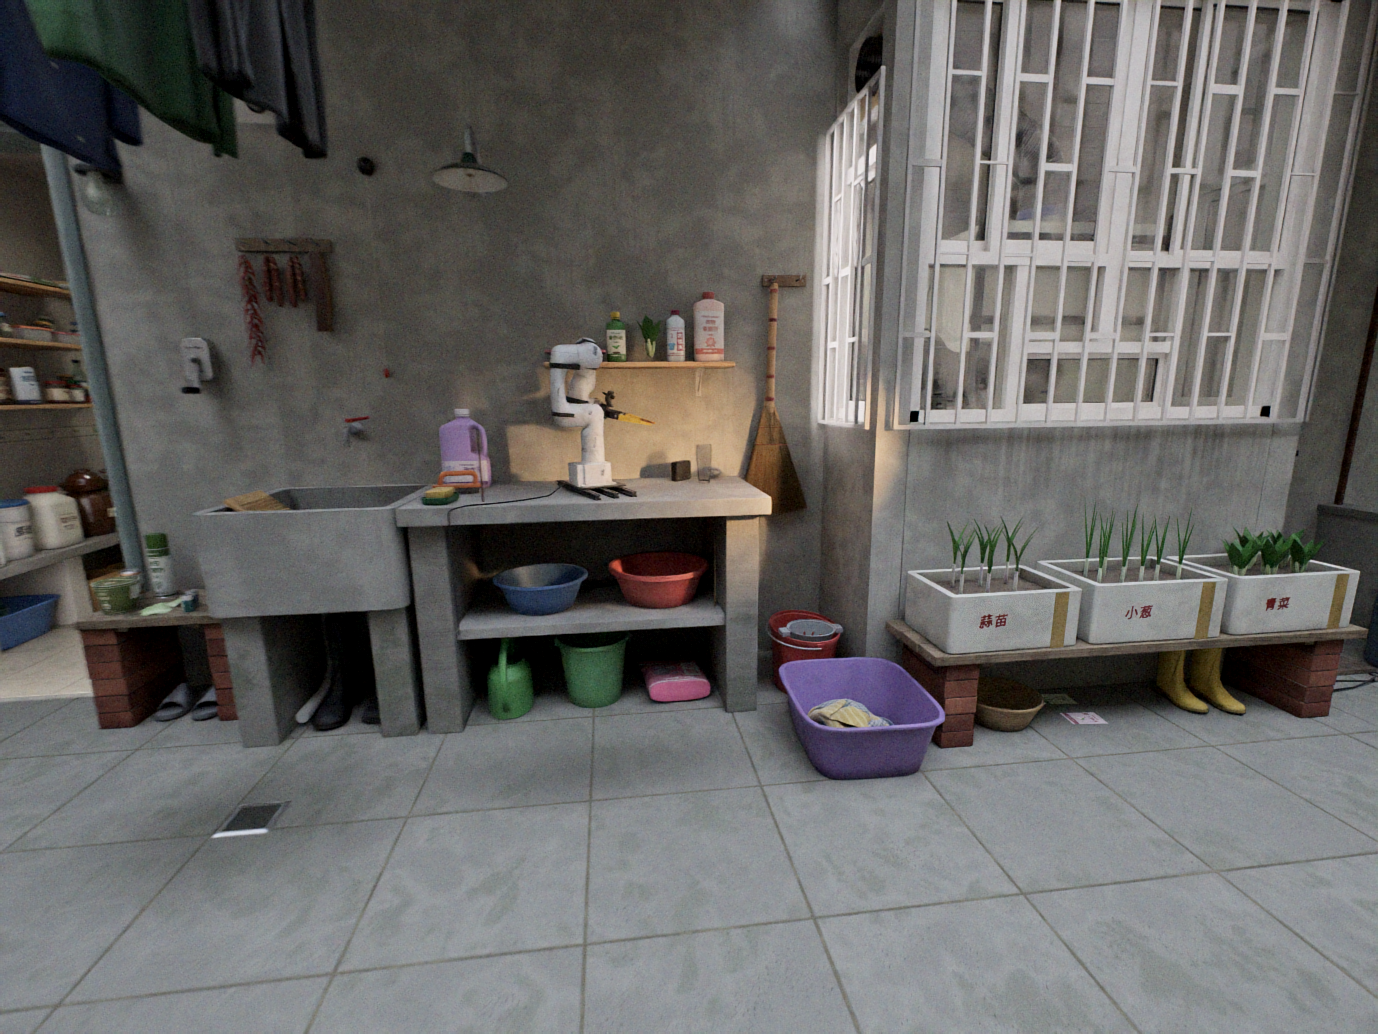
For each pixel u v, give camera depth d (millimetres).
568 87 2362
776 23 2408
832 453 2665
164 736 2237
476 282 2457
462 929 1414
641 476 2692
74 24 1006
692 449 2697
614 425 2634
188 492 2477
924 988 1263
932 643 2127
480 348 2507
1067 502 2371
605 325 2550
